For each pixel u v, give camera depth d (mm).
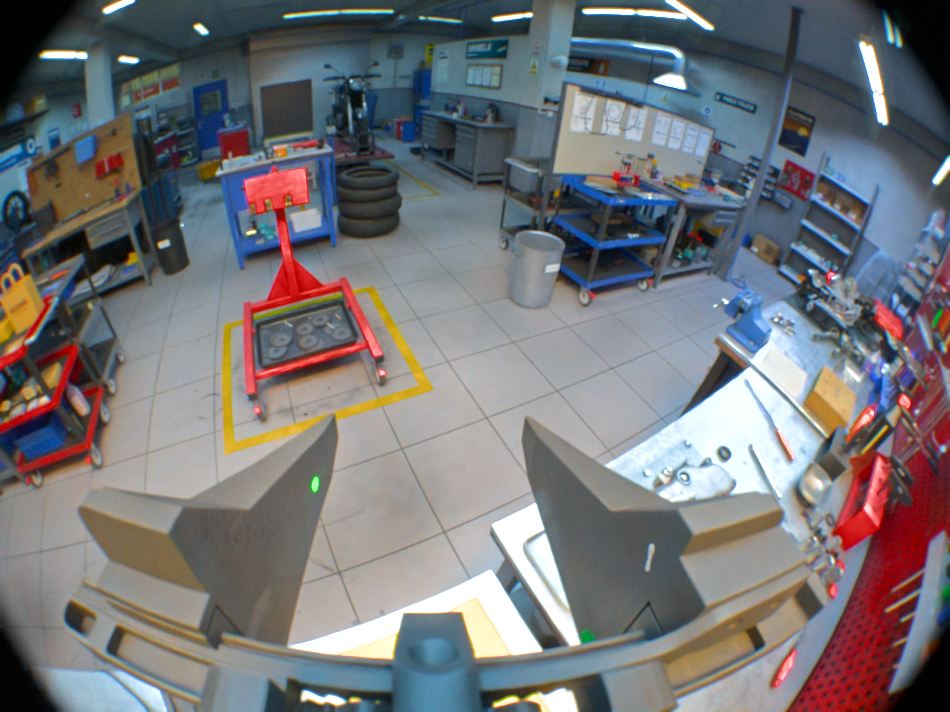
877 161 2223
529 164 2708
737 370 1004
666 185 2583
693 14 2369
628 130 2410
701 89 4261
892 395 670
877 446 588
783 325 1095
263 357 1750
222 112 6467
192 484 1362
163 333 2096
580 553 85
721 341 1006
